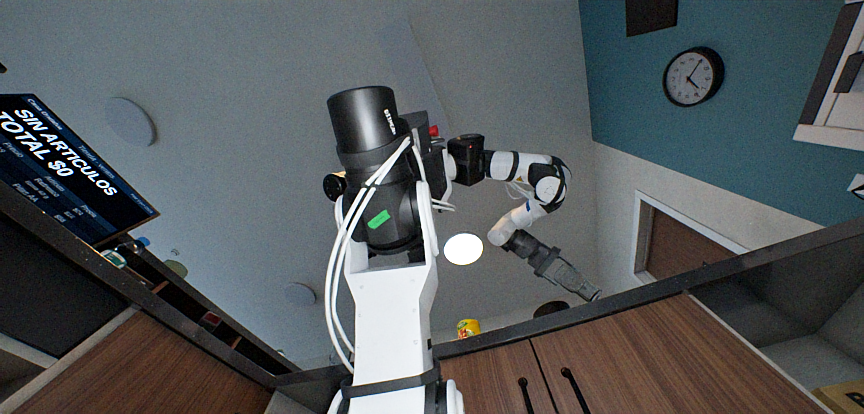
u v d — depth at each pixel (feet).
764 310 1.671
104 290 1.515
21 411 1.061
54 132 2.145
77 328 1.344
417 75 6.317
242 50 5.965
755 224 3.387
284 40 5.878
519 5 5.501
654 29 3.838
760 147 3.007
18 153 1.893
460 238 9.079
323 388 2.287
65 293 1.344
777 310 1.676
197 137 7.179
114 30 5.600
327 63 6.194
